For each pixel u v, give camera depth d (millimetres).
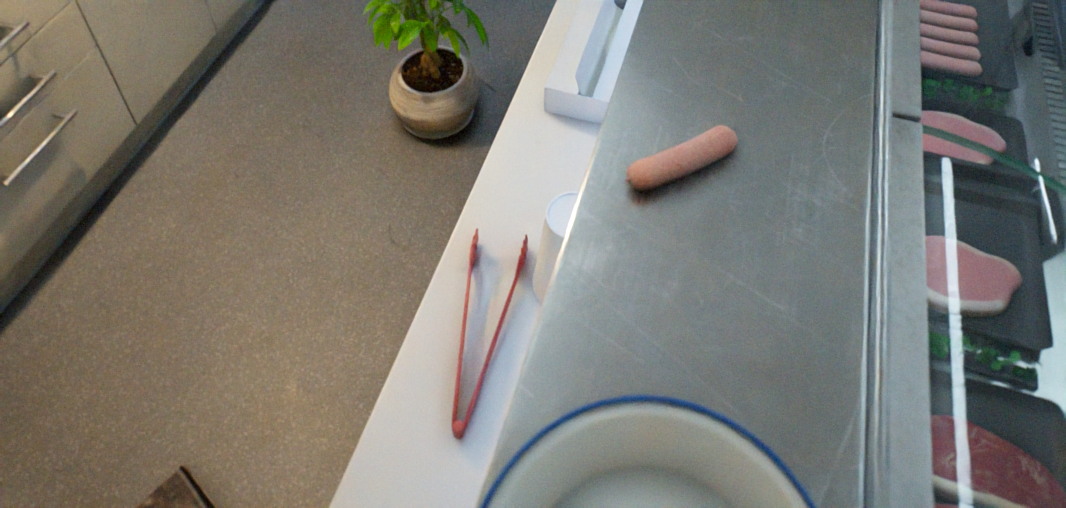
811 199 755
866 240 727
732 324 668
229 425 1846
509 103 2510
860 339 664
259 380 1915
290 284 2080
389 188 2284
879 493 596
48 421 1849
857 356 654
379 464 898
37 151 1862
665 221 732
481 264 1064
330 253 2142
